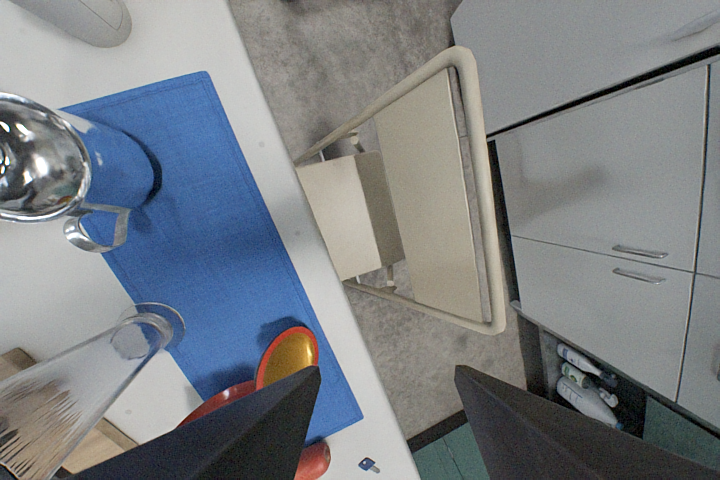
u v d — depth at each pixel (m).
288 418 0.065
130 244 0.214
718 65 0.394
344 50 0.877
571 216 0.788
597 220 0.710
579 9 0.520
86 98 0.187
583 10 0.514
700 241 0.501
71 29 0.158
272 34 0.810
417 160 0.334
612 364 0.822
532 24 0.631
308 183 0.526
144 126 0.200
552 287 0.978
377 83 0.930
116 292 0.220
